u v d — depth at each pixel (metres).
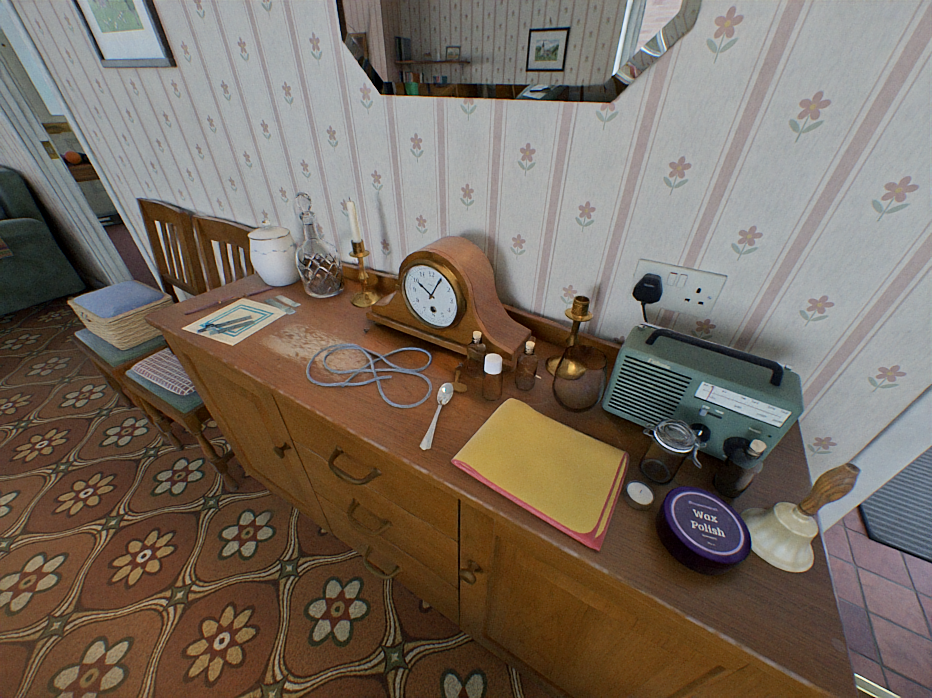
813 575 0.438
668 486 0.533
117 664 0.995
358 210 0.974
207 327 0.850
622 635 0.524
